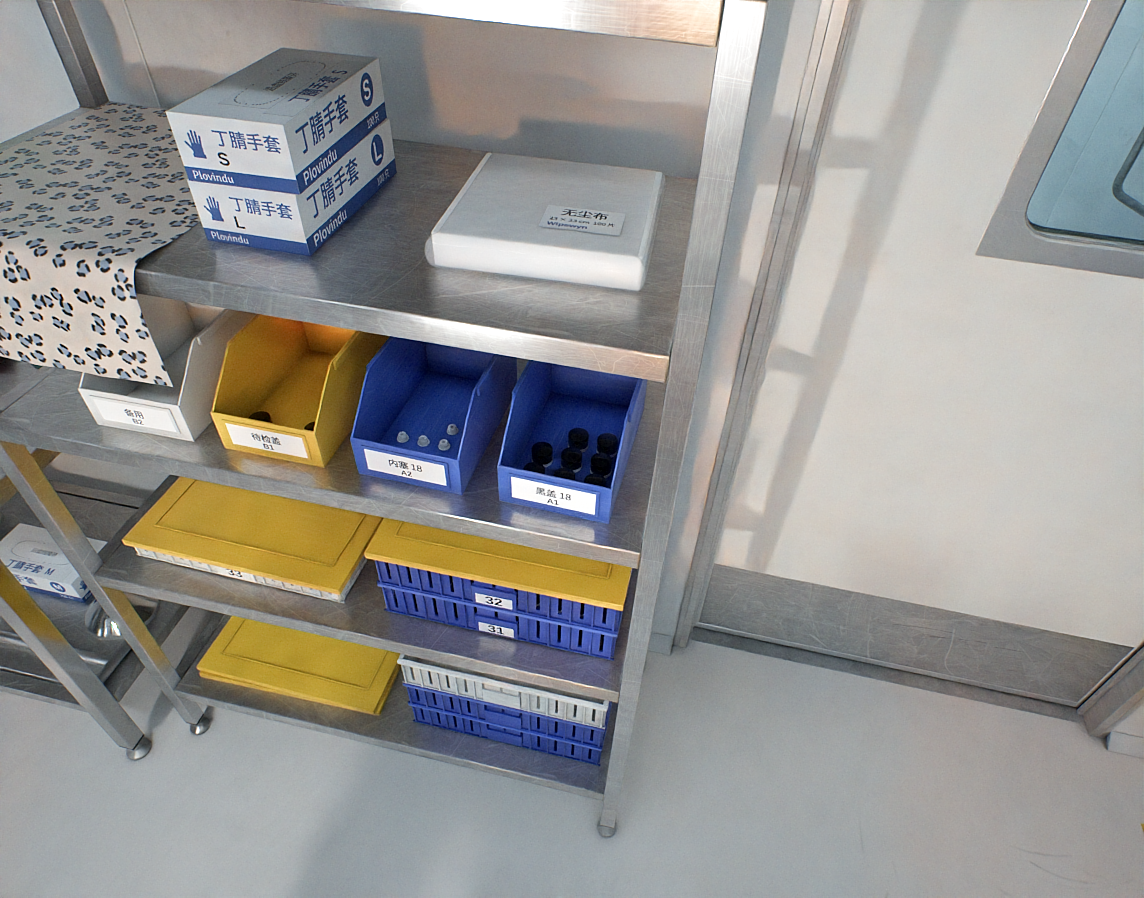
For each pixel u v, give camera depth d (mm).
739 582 1774
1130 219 2445
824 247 1168
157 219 848
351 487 963
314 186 788
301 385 1106
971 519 1484
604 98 1026
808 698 1810
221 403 976
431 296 756
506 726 1427
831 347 1287
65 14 1026
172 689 1538
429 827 1552
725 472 1450
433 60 1041
